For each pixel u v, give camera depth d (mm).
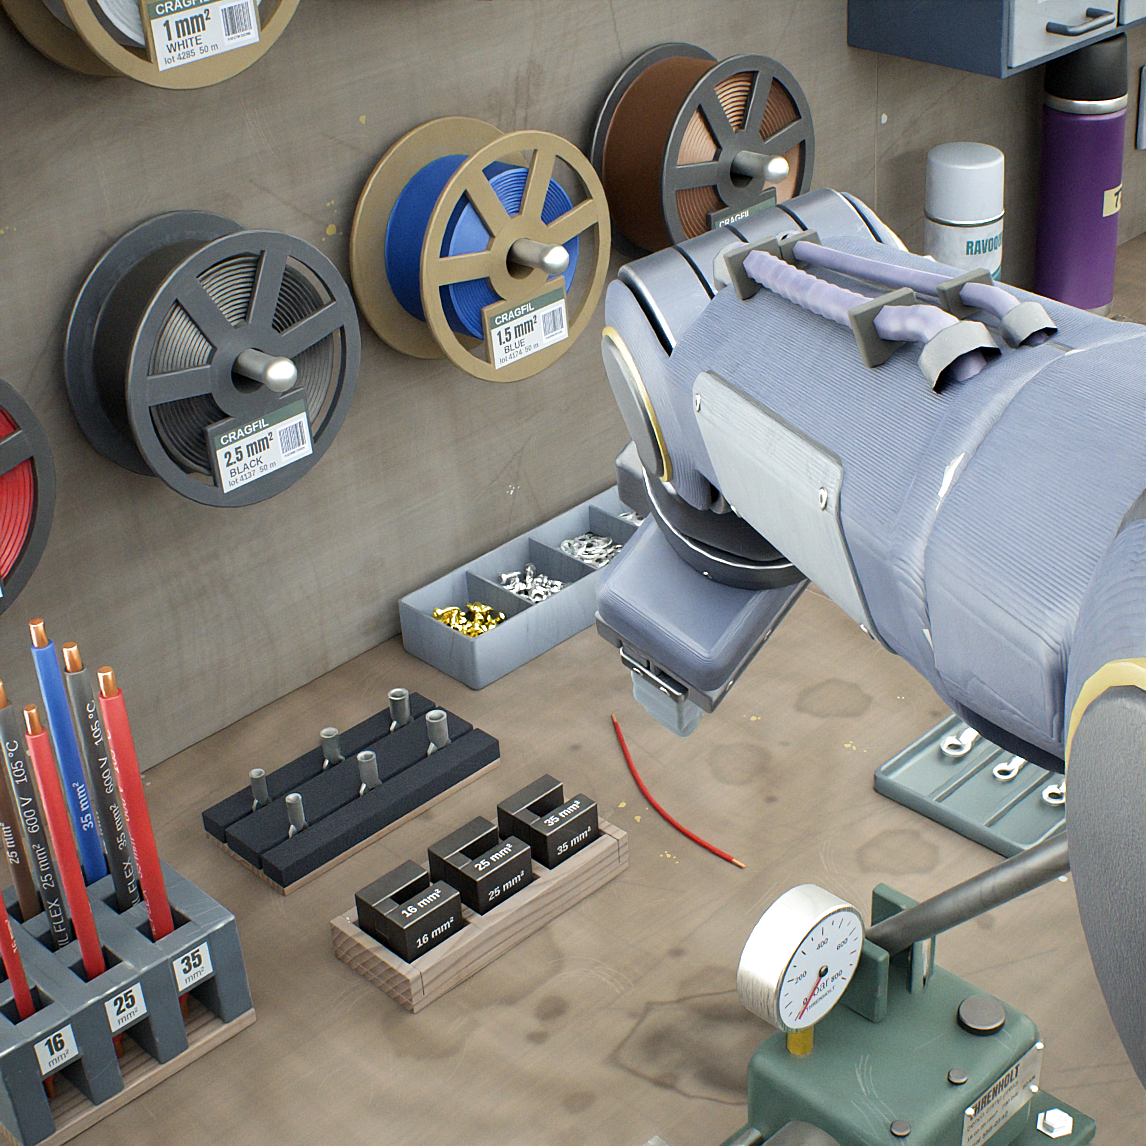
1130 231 1884
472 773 1181
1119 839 196
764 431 373
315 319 1074
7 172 1002
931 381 305
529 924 1056
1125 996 205
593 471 1423
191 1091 969
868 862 1097
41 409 1068
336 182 1163
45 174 1019
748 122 1281
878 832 1119
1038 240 1719
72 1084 962
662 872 1100
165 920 965
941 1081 831
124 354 1030
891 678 1255
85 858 1002
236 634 1228
